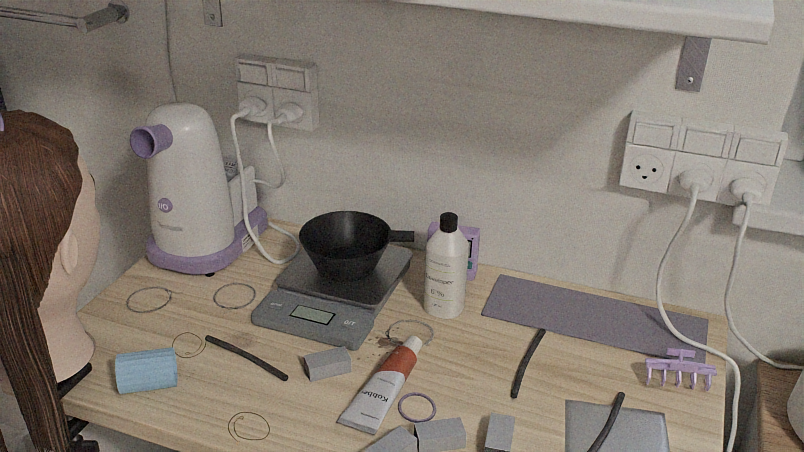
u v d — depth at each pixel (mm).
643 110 960
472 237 1072
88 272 854
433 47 1018
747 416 1115
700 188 929
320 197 1201
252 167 1182
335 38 1063
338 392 914
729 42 888
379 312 1045
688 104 937
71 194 774
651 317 1036
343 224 1119
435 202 1131
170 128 1016
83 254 824
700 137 924
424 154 1100
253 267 1131
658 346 986
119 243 1414
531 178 1058
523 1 677
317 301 1037
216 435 854
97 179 1356
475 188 1096
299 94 1097
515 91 1007
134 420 873
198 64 1164
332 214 1114
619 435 861
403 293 1082
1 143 732
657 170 966
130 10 1162
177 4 1127
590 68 958
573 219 1065
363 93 1088
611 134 989
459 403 901
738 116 923
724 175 938
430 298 1026
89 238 829
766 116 912
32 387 802
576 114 993
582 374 946
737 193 917
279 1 1066
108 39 1202
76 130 1318
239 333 1003
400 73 1053
